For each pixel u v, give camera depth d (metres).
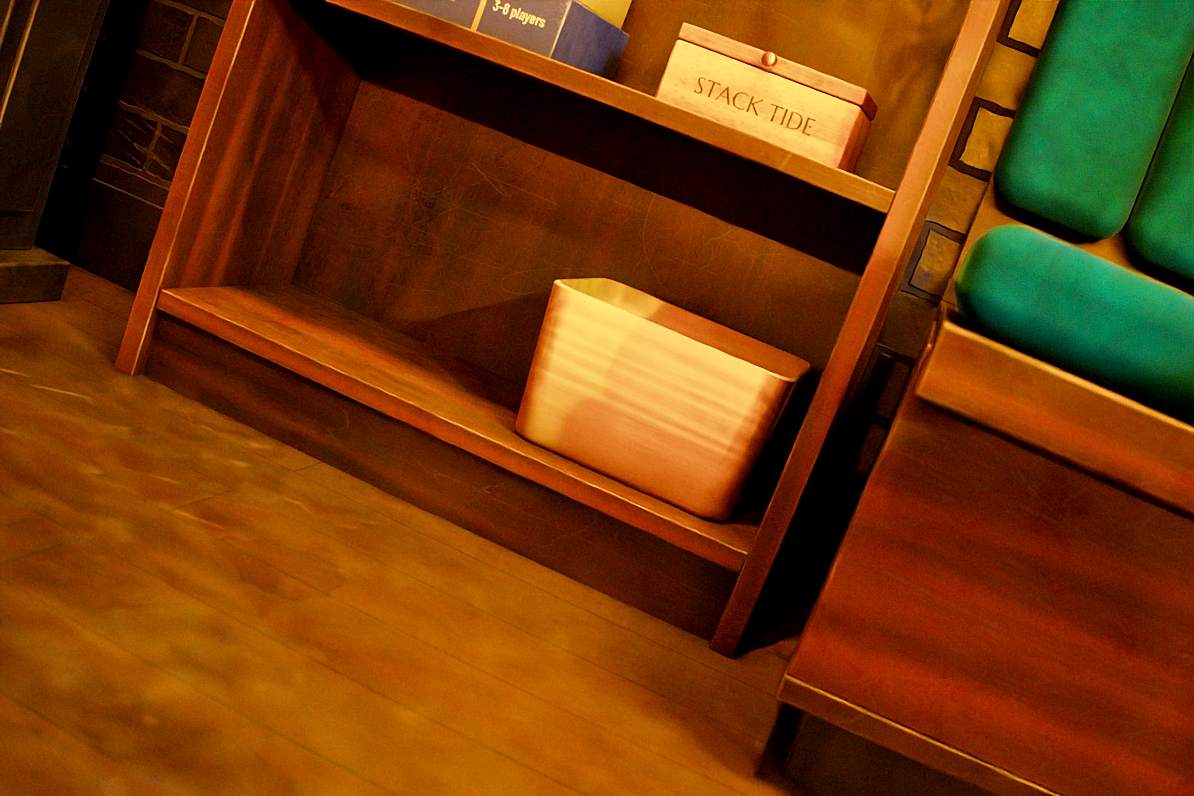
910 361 1.556
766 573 1.287
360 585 1.135
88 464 1.152
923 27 1.499
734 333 1.550
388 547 1.247
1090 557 0.952
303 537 1.189
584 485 1.328
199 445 1.314
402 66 1.656
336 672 0.962
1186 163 1.360
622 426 1.359
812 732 1.065
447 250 1.662
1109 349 0.909
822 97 1.334
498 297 1.652
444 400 1.427
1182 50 1.356
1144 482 0.908
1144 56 1.360
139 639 0.891
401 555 1.240
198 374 1.441
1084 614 0.956
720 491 1.345
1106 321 0.907
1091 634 0.956
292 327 1.485
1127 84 1.367
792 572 1.605
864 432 1.577
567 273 1.628
